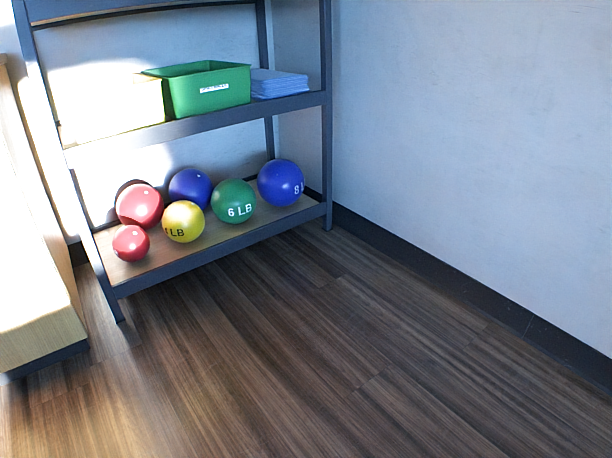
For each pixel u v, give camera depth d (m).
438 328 1.026
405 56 0.996
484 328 1.006
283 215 1.408
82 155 0.857
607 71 0.587
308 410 0.832
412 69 0.994
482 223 0.974
